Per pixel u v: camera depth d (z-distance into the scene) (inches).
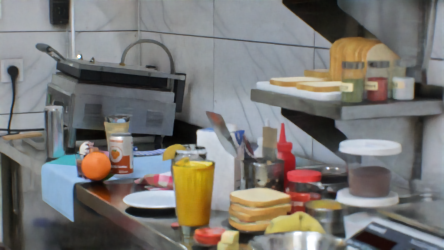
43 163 108.13
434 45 79.24
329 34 87.00
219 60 116.20
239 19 110.72
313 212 76.45
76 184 96.37
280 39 102.37
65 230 105.42
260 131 107.80
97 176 95.72
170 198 88.41
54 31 137.01
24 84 136.02
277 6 102.50
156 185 93.26
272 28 103.79
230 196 77.29
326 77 85.68
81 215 99.70
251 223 75.56
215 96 117.86
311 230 70.44
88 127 117.53
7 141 124.18
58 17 135.22
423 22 80.07
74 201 101.65
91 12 136.17
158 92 120.75
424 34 80.05
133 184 96.31
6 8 133.40
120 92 118.91
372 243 66.91
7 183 132.39
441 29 78.31
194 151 79.70
